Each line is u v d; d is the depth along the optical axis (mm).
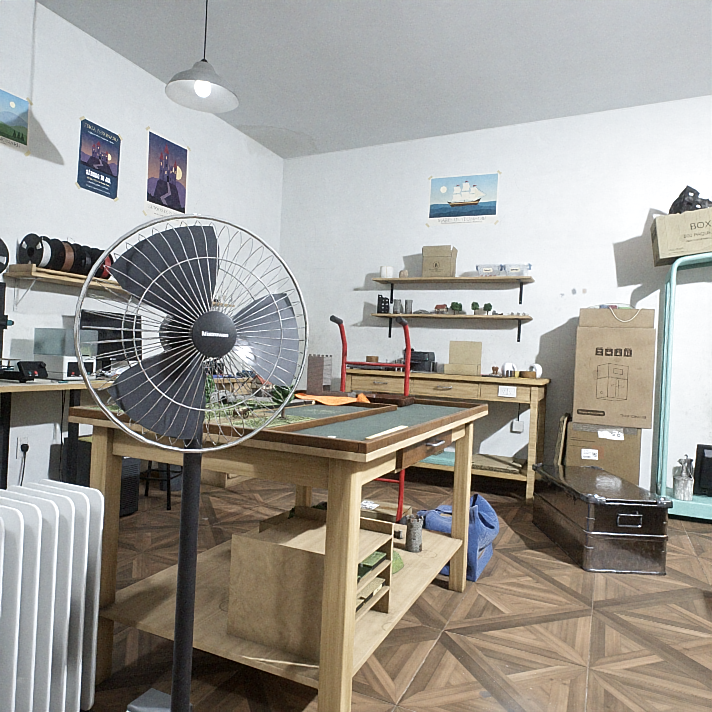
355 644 1430
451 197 4654
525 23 3130
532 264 4371
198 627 1478
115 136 3557
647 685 1691
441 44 3357
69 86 3248
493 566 2604
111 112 3522
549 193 4330
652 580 2529
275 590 1394
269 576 1402
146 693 1332
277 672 1307
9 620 1153
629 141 4103
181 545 991
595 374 3754
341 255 5071
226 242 4619
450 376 3963
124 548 2608
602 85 3800
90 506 1342
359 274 4992
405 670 1707
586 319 3801
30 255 2973
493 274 4496
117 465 1589
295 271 5271
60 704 1256
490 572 2529
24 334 3063
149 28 3269
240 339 968
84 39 3325
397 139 4810
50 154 3157
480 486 4238
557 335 4283
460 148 4631
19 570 1146
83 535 1294
